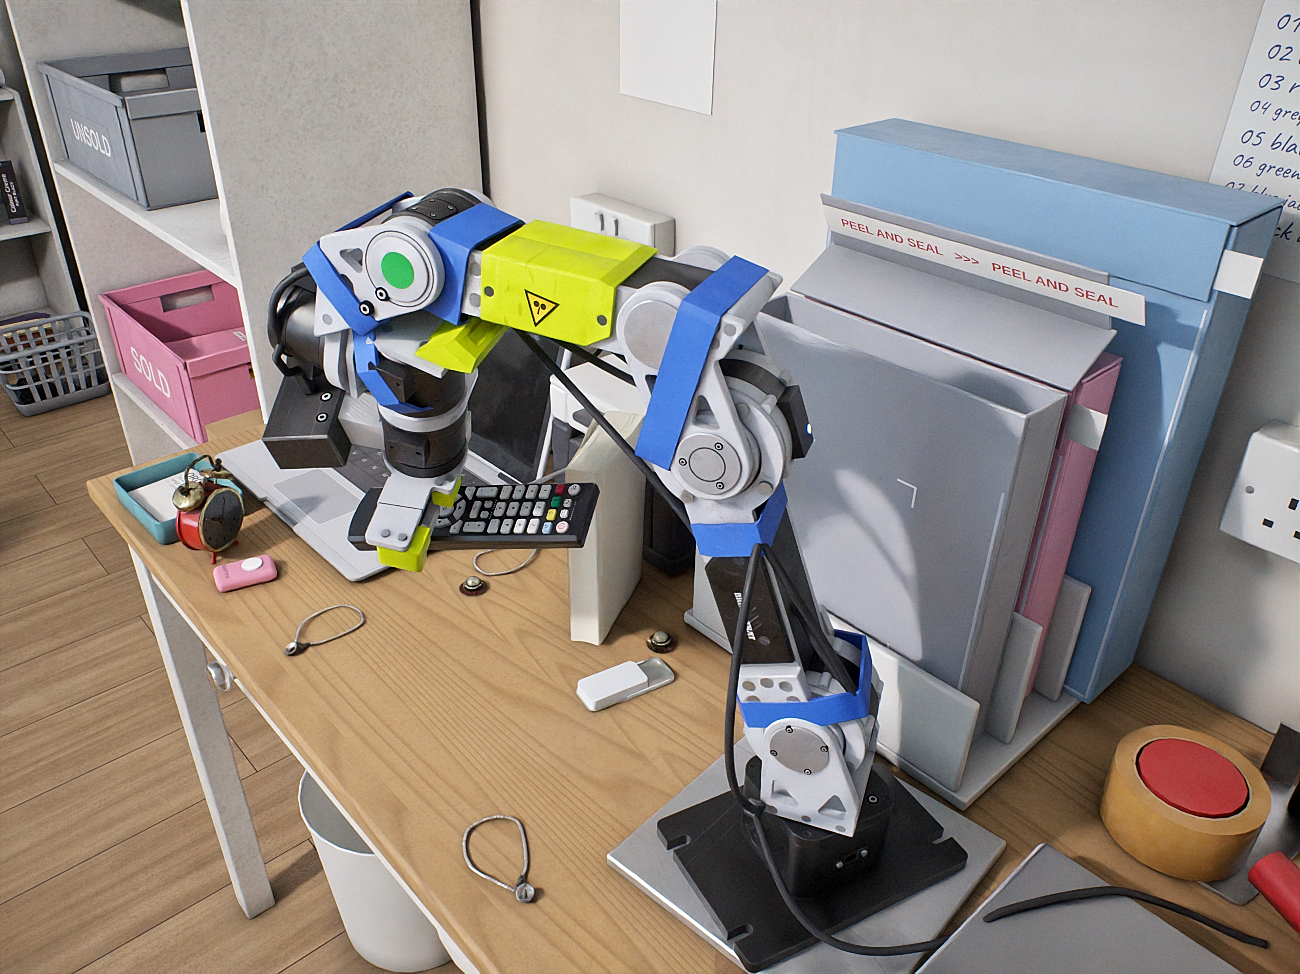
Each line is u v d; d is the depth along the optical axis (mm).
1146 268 680
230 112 1159
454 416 646
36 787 1719
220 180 1182
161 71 1799
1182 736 759
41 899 1532
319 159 1251
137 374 1864
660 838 723
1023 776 793
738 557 580
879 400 708
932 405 676
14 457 2669
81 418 2860
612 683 861
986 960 619
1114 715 851
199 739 1322
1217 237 641
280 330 625
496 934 670
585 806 763
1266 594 817
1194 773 725
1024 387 674
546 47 1246
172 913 1517
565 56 1226
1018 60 819
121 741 1813
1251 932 676
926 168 778
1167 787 714
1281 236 720
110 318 1864
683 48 1080
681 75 1096
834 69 952
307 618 940
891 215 739
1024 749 801
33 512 2445
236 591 981
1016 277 694
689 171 1138
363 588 988
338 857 1305
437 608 963
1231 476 806
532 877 708
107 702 1896
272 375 1323
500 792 773
